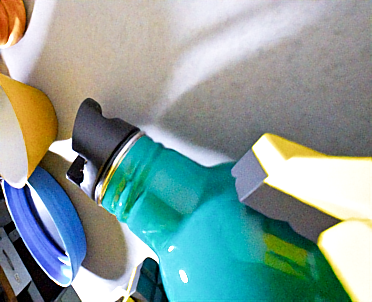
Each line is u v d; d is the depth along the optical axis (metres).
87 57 0.133
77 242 0.194
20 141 0.218
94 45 0.126
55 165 0.215
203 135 0.094
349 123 0.062
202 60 0.085
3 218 1.571
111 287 0.207
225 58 0.079
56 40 0.151
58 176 0.218
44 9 0.150
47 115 0.162
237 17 0.073
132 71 0.112
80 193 0.194
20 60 0.201
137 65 0.108
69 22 0.135
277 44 0.068
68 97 0.162
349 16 0.056
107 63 0.123
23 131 0.124
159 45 0.097
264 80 0.073
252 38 0.072
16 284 1.036
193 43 0.086
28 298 1.364
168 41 0.093
